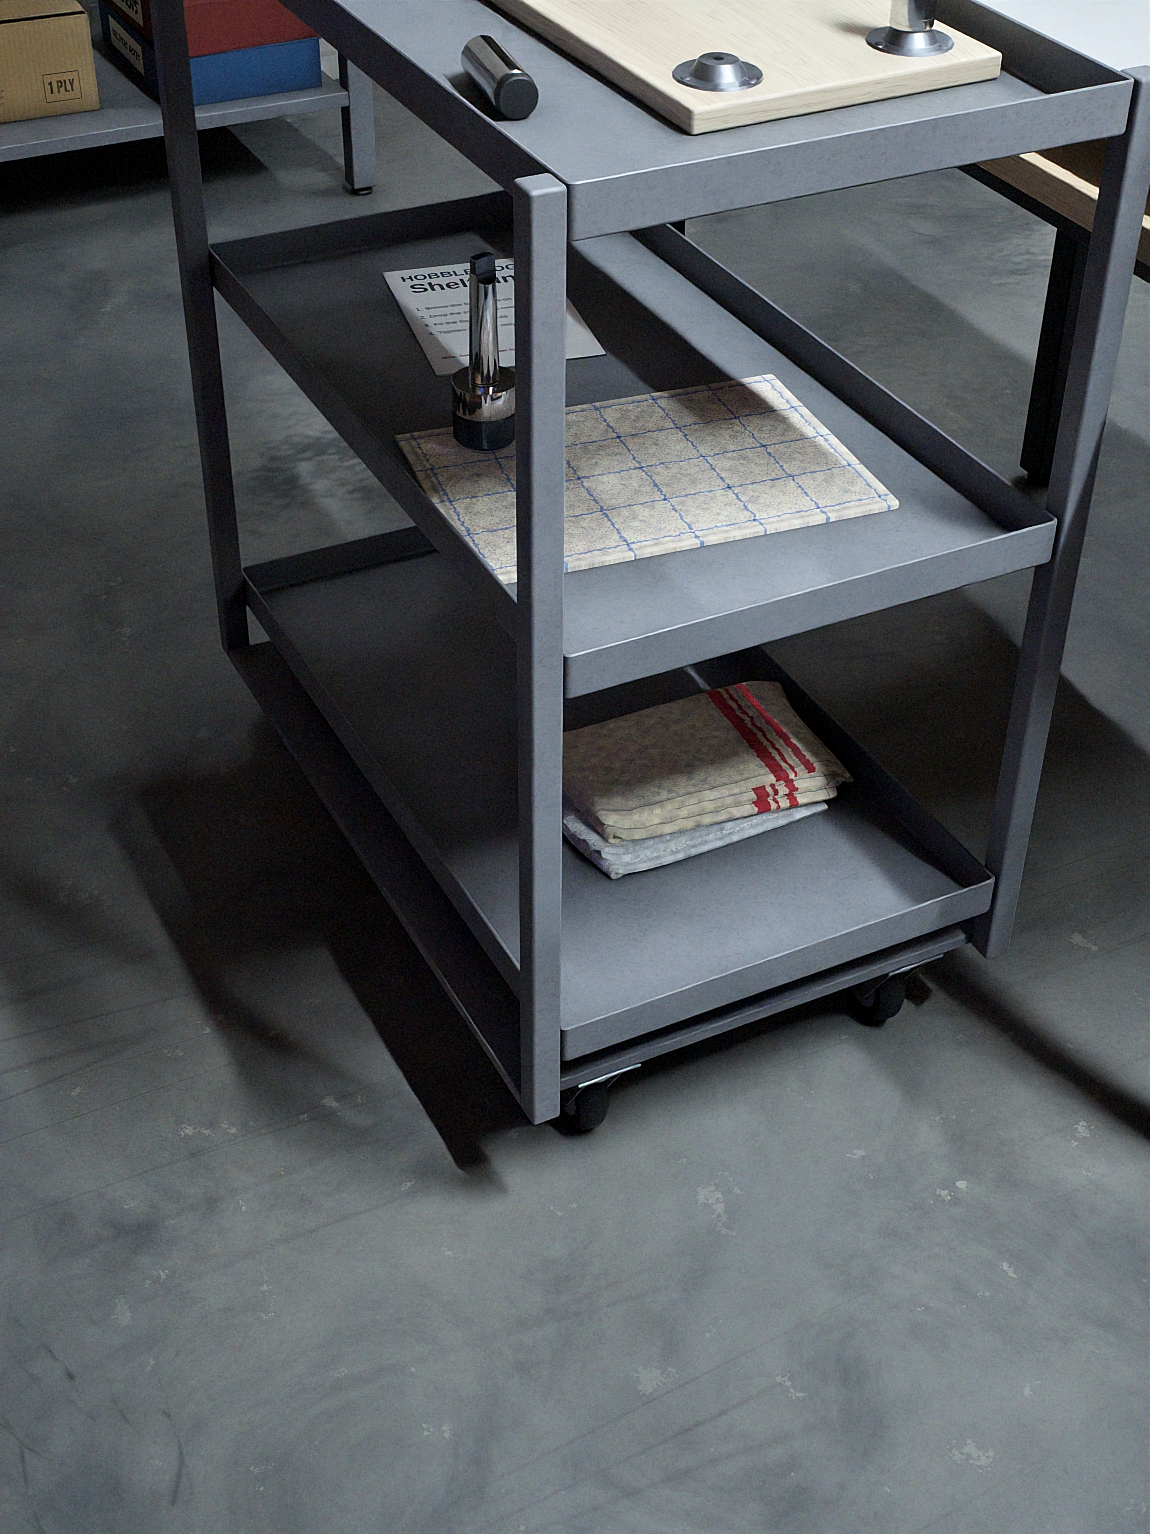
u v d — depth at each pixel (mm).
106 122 3086
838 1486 1480
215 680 2253
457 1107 1763
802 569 1508
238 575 2056
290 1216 1667
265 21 3122
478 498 1574
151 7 1725
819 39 1405
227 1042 1820
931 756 2162
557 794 1423
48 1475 1478
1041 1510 1467
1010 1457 1500
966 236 3217
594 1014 1627
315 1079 1787
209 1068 1795
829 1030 1842
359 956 1910
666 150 1291
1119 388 2822
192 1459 1490
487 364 1589
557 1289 1614
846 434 1670
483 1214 1671
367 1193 1687
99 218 3228
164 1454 1493
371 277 1893
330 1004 1859
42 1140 1728
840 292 3051
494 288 1558
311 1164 1711
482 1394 1537
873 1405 1534
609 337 1802
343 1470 1485
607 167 1268
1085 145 1523
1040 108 1287
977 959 1917
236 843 2035
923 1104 1773
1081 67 1351
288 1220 1664
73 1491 1468
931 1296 1613
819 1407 1532
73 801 2084
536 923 1485
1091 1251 1650
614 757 1838
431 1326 1584
